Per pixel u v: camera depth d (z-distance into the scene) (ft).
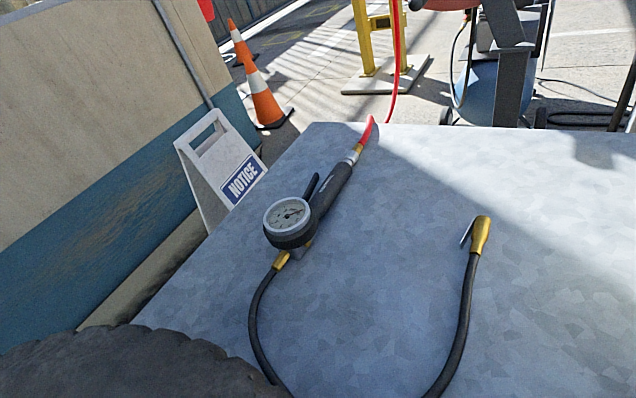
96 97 4.178
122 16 4.284
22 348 0.846
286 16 17.843
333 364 1.091
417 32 9.705
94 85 4.136
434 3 2.181
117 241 4.701
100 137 4.295
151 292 4.502
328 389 1.036
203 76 5.513
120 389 0.638
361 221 1.558
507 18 1.941
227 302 1.413
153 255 5.094
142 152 4.814
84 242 4.325
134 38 4.460
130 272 4.943
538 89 5.637
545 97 5.401
